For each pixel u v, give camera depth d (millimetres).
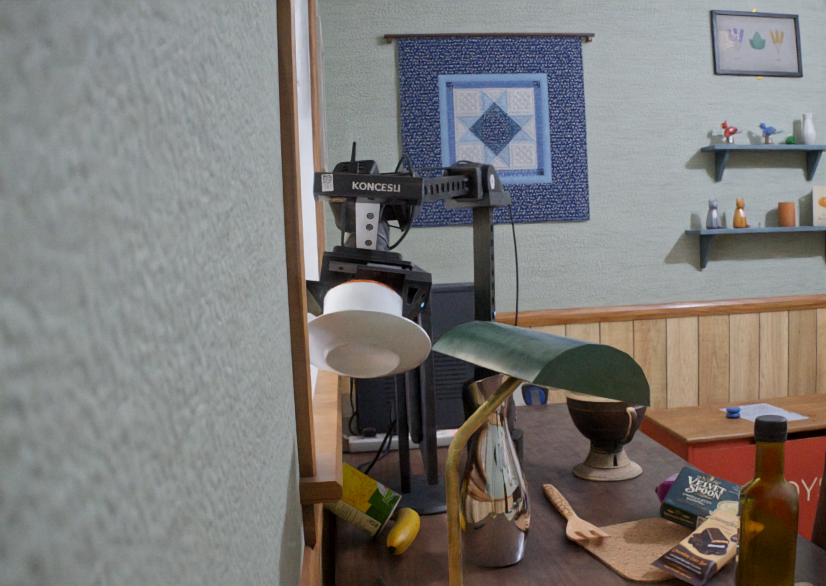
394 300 931
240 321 428
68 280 157
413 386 1264
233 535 353
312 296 950
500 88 3073
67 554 144
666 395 3237
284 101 794
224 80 400
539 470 1571
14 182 130
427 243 3096
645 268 3190
